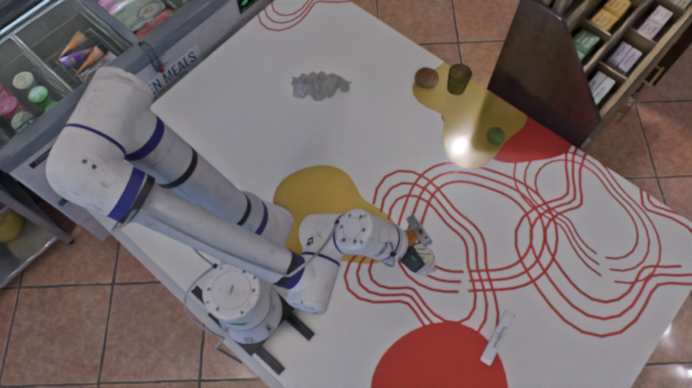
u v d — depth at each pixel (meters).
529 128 1.951
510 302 1.696
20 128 1.884
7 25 2.109
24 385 2.318
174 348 2.366
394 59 2.091
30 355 2.367
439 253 1.767
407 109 1.996
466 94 2.017
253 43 2.139
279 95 2.035
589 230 1.788
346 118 1.987
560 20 1.624
